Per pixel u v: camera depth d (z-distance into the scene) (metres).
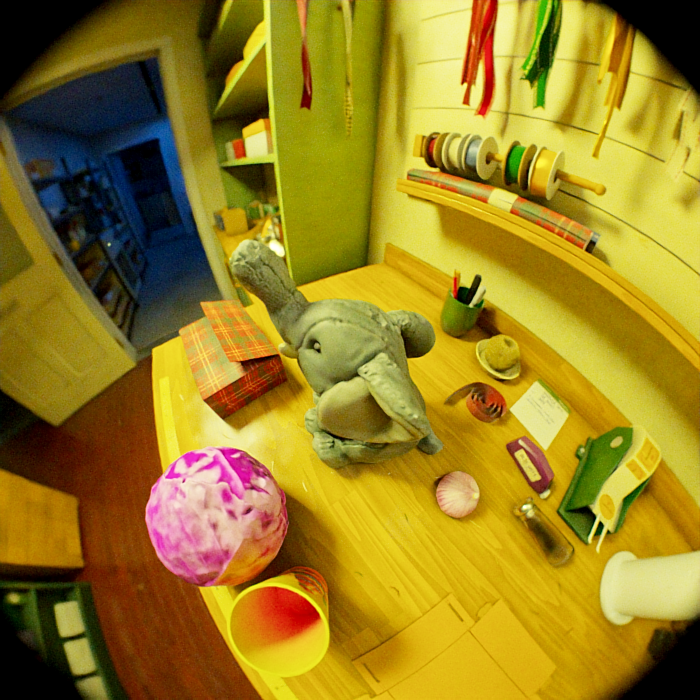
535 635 0.123
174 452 0.293
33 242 0.516
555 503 0.246
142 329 1.783
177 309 1.983
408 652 0.138
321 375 0.199
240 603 0.113
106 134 1.567
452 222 0.465
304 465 0.303
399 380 0.169
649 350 0.208
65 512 0.590
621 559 0.148
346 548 0.231
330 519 0.255
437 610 0.172
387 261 0.698
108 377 1.297
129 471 0.951
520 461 0.285
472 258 0.469
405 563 0.217
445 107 0.294
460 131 0.307
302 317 0.196
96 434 1.053
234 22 0.257
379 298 0.573
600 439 0.274
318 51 0.251
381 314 0.198
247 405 0.362
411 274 0.638
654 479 0.203
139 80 0.822
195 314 1.922
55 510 0.532
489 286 0.465
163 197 3.835
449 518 0.253
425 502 0.270
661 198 0.110
